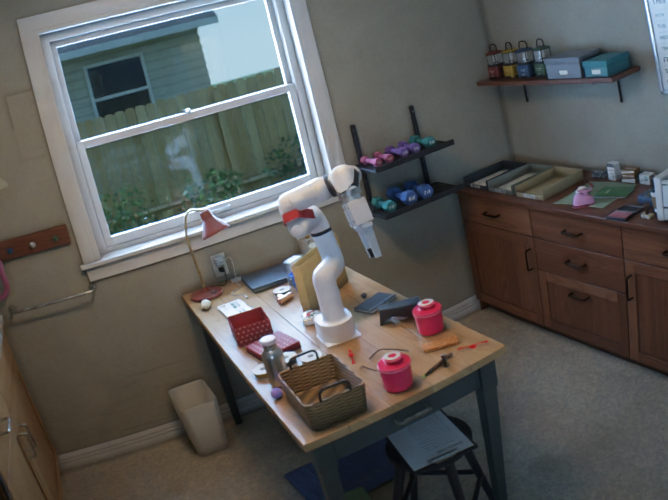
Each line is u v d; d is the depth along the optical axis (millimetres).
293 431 1675
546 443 2190
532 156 3540
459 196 3515
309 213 2231
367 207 2063
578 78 2809
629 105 2781
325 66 3319
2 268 2697
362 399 1688
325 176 2160
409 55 3489
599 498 1809
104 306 2893
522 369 2799
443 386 1750
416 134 3463
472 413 2576
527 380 2691
